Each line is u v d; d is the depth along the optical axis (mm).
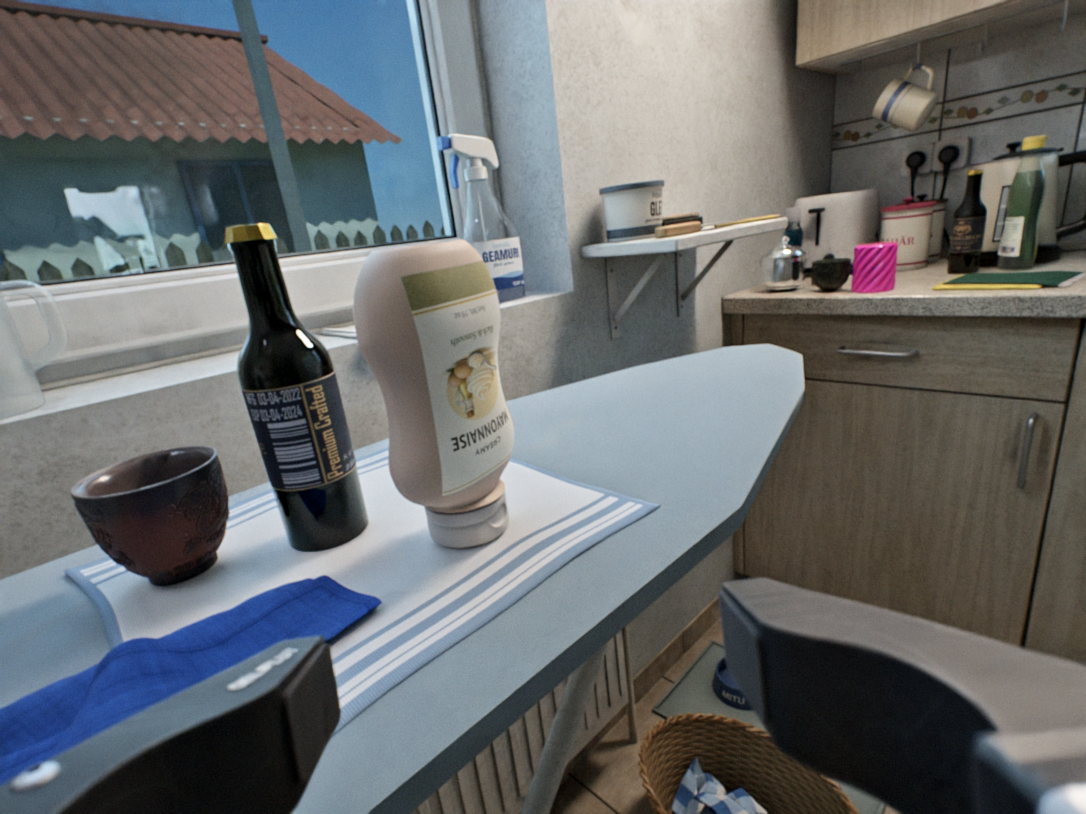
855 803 1041
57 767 75
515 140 957
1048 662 70
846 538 1311
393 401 302
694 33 1085
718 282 1286
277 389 328
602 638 283
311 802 200
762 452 437
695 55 1098
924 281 1166
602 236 996
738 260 1332
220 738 85
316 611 299
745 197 1309
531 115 916
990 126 1343
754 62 1246
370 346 286
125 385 612
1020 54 1275
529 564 321
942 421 1102
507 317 875
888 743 78
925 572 1211
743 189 1298
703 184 1185
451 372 304
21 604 352
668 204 1113
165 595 339
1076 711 60
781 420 497
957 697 66
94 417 545
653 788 1026
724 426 489
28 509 523
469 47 915
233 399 625
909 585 1243
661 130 1063
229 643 278
